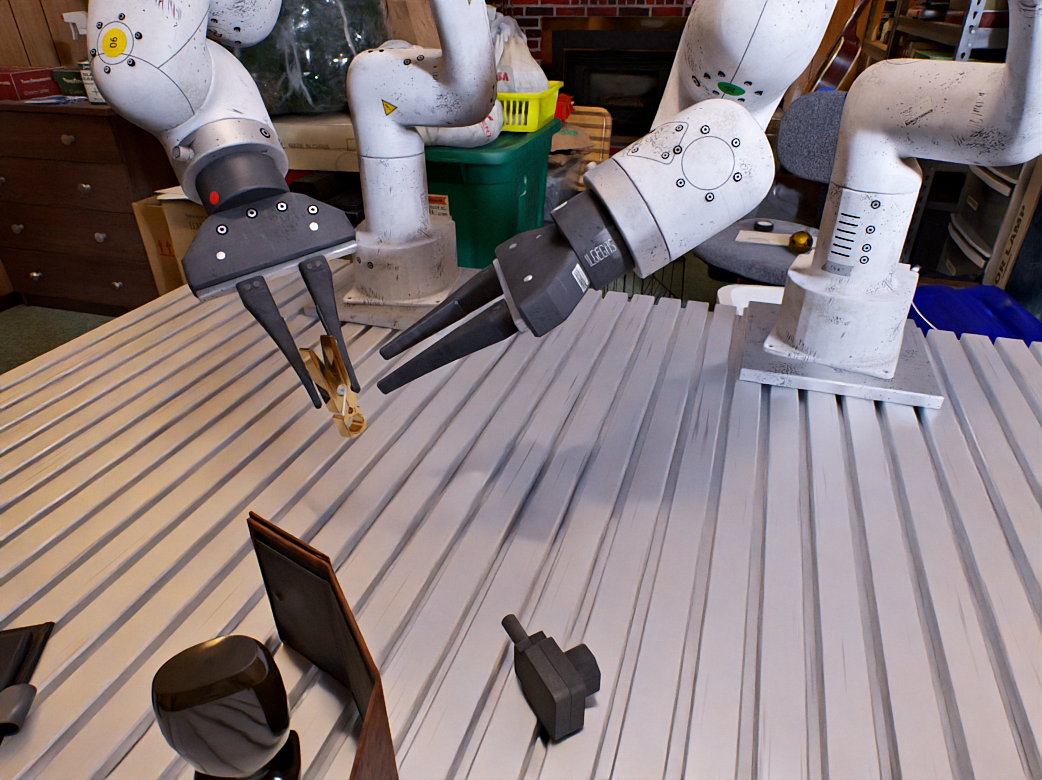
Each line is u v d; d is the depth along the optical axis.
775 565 0.478
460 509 0.531
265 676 0.274
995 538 0.500
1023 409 0.653
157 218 2.315
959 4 2.359
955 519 0.527
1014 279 1.843
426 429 0.629
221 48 0.481
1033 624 0.432
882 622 0.434
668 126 0.405
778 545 0.495
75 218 2.468
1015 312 1.808
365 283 0.839
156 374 0.722
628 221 0.401
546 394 0.705
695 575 0.471
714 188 0.396
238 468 0.587
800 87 4.461
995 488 0.552
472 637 0.426
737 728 0.373
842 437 0.635
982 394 0.677
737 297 1.853
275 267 0.477
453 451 0.598
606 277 0.429
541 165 2.013
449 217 0.908
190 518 0.524
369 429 0.629
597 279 0.427
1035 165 1.820
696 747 0.363
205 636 0.428
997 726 0.373
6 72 2.321
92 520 0.523
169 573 0.480
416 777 0.350
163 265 2.412
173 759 0.360
